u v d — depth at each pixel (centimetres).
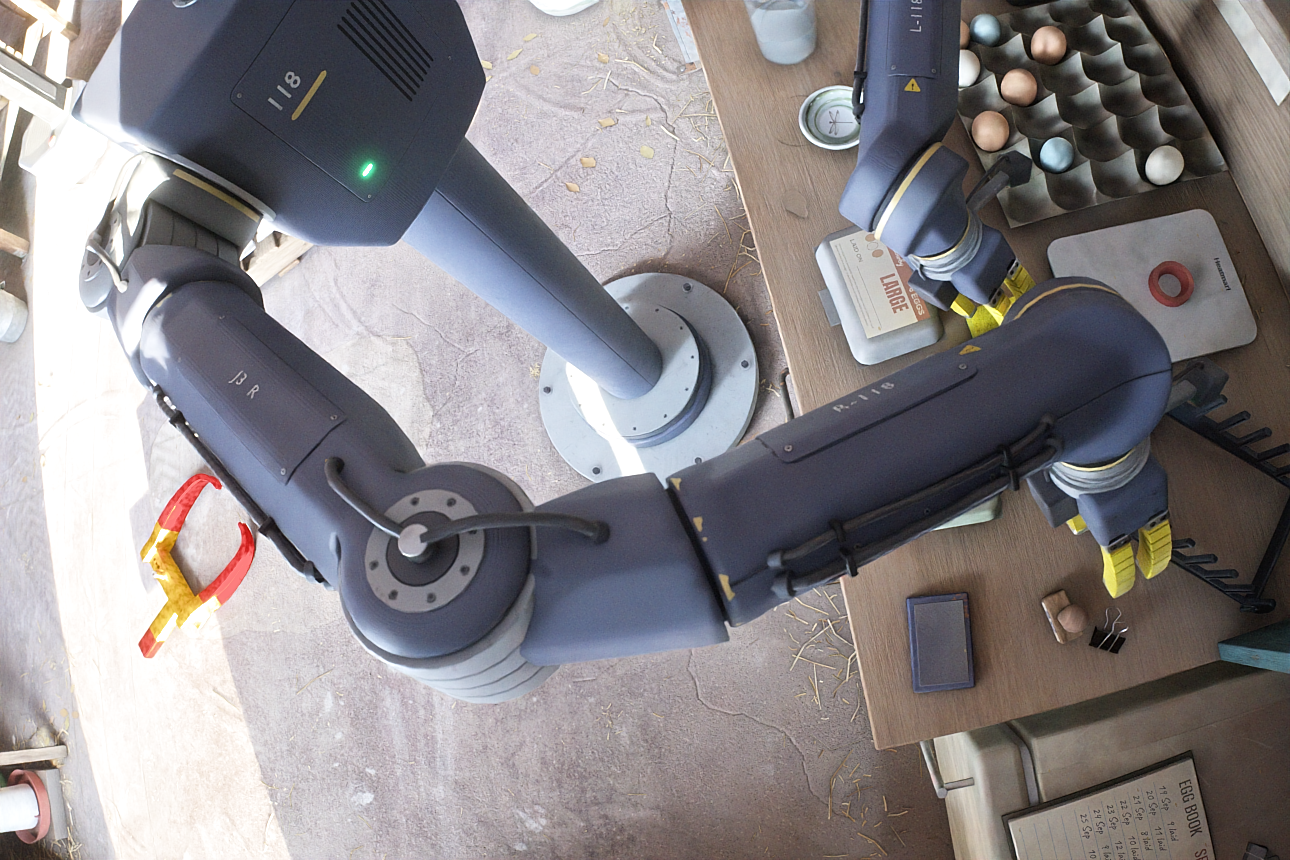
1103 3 78.2
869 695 72.2
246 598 201.2
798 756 149.0
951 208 50.8
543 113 205.6
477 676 31.3
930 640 70.3
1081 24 78.8
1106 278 71.7
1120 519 39.4
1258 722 58.8
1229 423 59.9
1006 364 32.6
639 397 162.3
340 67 56.4
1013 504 71.9
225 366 40.4
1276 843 55.1
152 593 214.5
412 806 172.0
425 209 80.1
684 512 31.6
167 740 200.9
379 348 204.3
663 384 161.3
